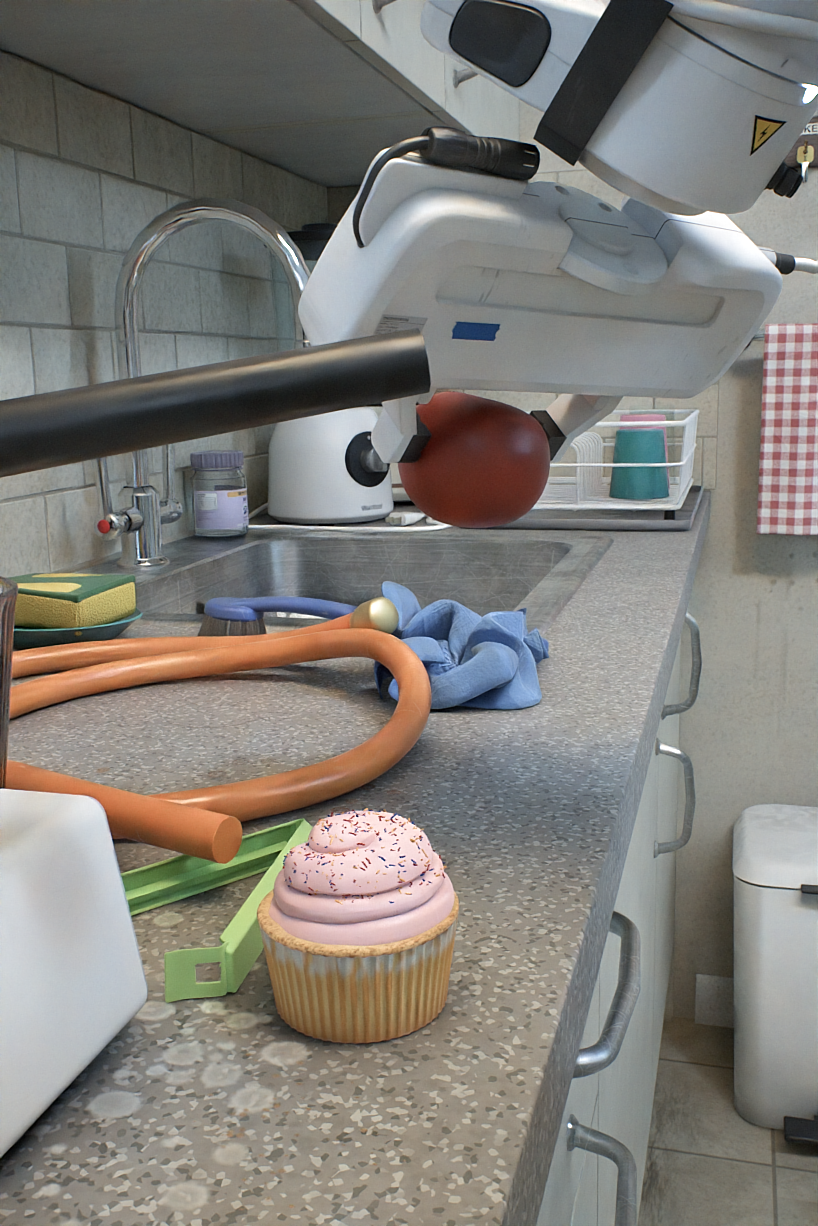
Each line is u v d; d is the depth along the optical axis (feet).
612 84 1.193
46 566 3.837
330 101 4.296
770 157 1.263
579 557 3.962
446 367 1.420
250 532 4.780
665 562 3.866
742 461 5.981
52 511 3.861
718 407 5.953
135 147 4.304
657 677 2.450
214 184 4.945
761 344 5.846
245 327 5.296
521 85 1.262
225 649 2.485
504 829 1.650
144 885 1.431
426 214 1.239
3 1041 0.937
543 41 1.222
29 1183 0.945
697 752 6.343
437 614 2.439
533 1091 1.050
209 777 1.895
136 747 2.059
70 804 1.093
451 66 4.578
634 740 2.029
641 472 4.892
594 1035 2.717
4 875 0.969
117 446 0.880
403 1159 0.963
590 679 2.435
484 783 1.836
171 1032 1.158
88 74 3.834
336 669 2.569
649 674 2.463
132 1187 0.937
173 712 2.269
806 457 5.626
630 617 3.029
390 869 1.129
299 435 4.944
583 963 1.349
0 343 3.563
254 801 1.674
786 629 6.087
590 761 1.927
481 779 1.854
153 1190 0.933
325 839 1.173
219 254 5.013
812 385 5.565
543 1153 1.093
